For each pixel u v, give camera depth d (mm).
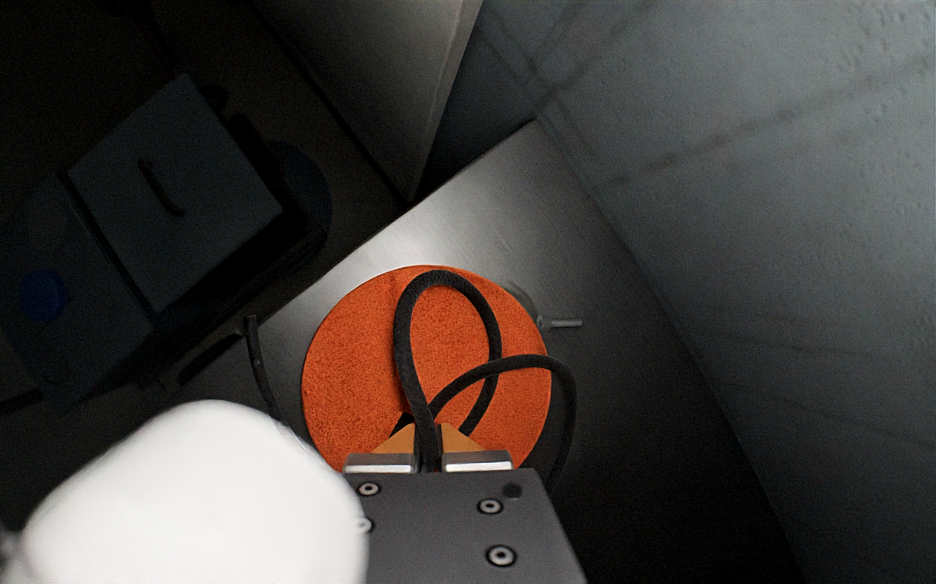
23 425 974
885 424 162
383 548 98
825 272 155
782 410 244
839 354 172
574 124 254
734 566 323
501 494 122
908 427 148
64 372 562
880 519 197
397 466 142
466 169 270
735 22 122
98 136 998
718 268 223
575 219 283
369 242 262
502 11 230
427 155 543
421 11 254
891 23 77
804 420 227
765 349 226
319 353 231
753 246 188
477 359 246
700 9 130
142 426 240
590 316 287
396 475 132
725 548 319
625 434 295
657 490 302
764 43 118
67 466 1004
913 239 109
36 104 952
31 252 546
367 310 235
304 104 1098
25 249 543
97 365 573
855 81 98
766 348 225
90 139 994
